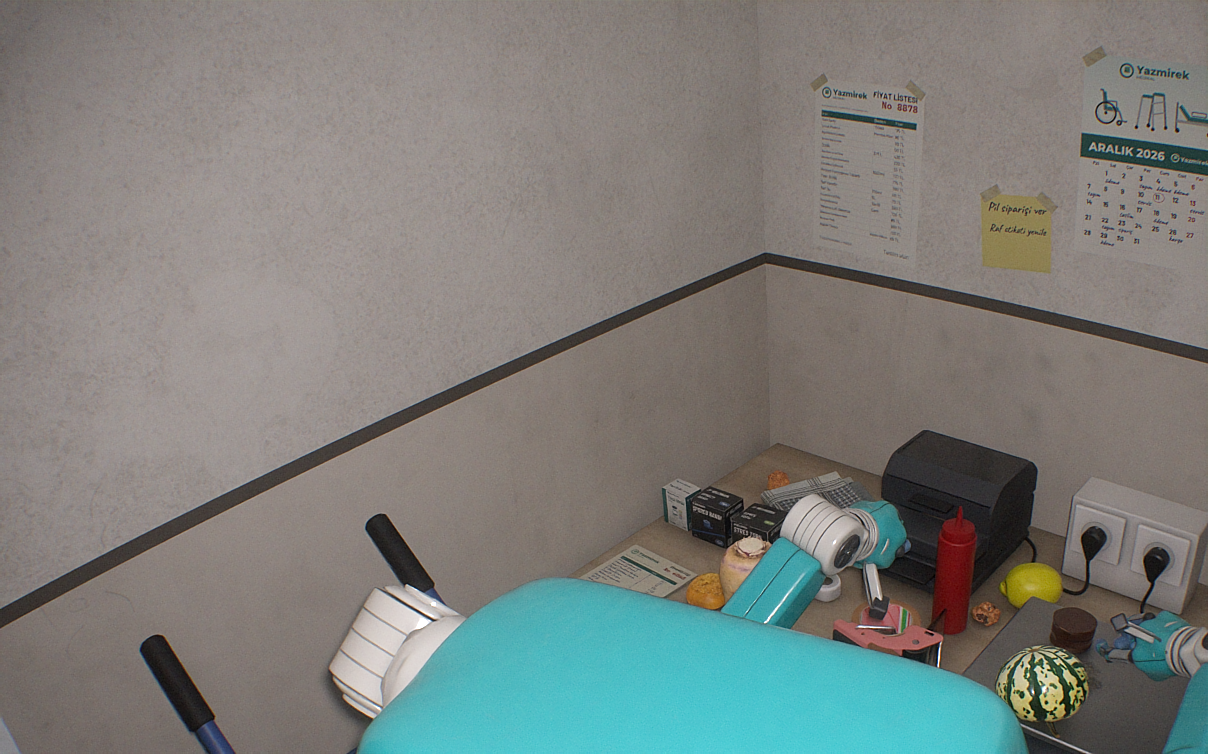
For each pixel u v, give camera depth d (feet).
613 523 5.897
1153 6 4.127
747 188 5.899
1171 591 4.976
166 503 3.724
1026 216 5.020
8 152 2.831
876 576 3.867
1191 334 4.726
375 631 2.560
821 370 6.354
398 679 2.441
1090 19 4.344
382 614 2.572
